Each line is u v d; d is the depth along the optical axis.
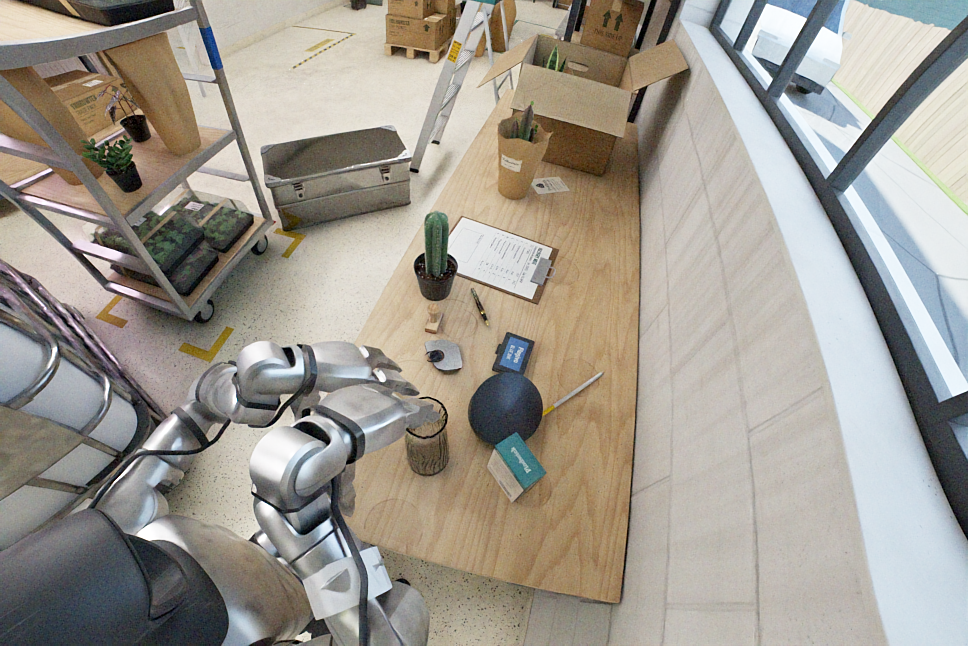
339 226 2.227
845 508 0.285
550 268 1.078
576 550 0.674
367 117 3.005
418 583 1.280
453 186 1.230
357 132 2.237
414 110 3.177
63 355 0.862
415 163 2.581
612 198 1.341
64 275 1.703
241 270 1.930
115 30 0.902
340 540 0.297
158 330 1.642
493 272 1.033
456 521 0.673
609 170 1.452
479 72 3.893
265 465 0.276
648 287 1.040
